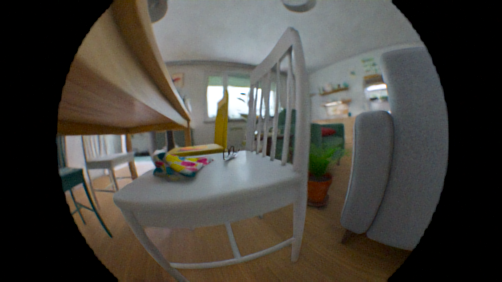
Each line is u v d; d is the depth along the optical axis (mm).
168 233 408
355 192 259
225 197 169
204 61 2346
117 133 585
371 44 1037
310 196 683
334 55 2008
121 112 336
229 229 330
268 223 569
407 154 109
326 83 2742
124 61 76
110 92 151
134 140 2894
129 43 67
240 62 2660
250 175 249
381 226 133
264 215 650
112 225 209
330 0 528
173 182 206
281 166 293
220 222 178
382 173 181
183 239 397
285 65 2876
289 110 289
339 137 1198
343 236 291
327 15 870
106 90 129
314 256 276
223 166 330
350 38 1207
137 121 631
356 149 273
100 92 114
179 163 268
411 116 91
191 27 1165
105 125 407
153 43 109
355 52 1587
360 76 1795
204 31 1356
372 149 216
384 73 147
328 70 2615
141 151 3042
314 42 1708
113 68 57
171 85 297
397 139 145
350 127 1894
